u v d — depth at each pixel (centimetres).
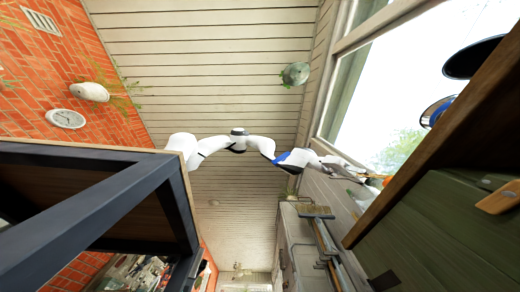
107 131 163.1
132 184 12.9
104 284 147.6
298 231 128.7
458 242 18.7
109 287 149.8
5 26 97.1
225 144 76.2
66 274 128.5
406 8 61.3
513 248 14.7
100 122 156.0
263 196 309.5
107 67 162.7
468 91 17.2
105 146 20.5
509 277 15.0
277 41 151.7
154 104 197.1
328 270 82.6
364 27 84.6
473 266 17.4
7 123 98.0
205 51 158.8
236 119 206.6
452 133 18.8
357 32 90.6
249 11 138.7
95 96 116.3
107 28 150.2
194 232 32.9
